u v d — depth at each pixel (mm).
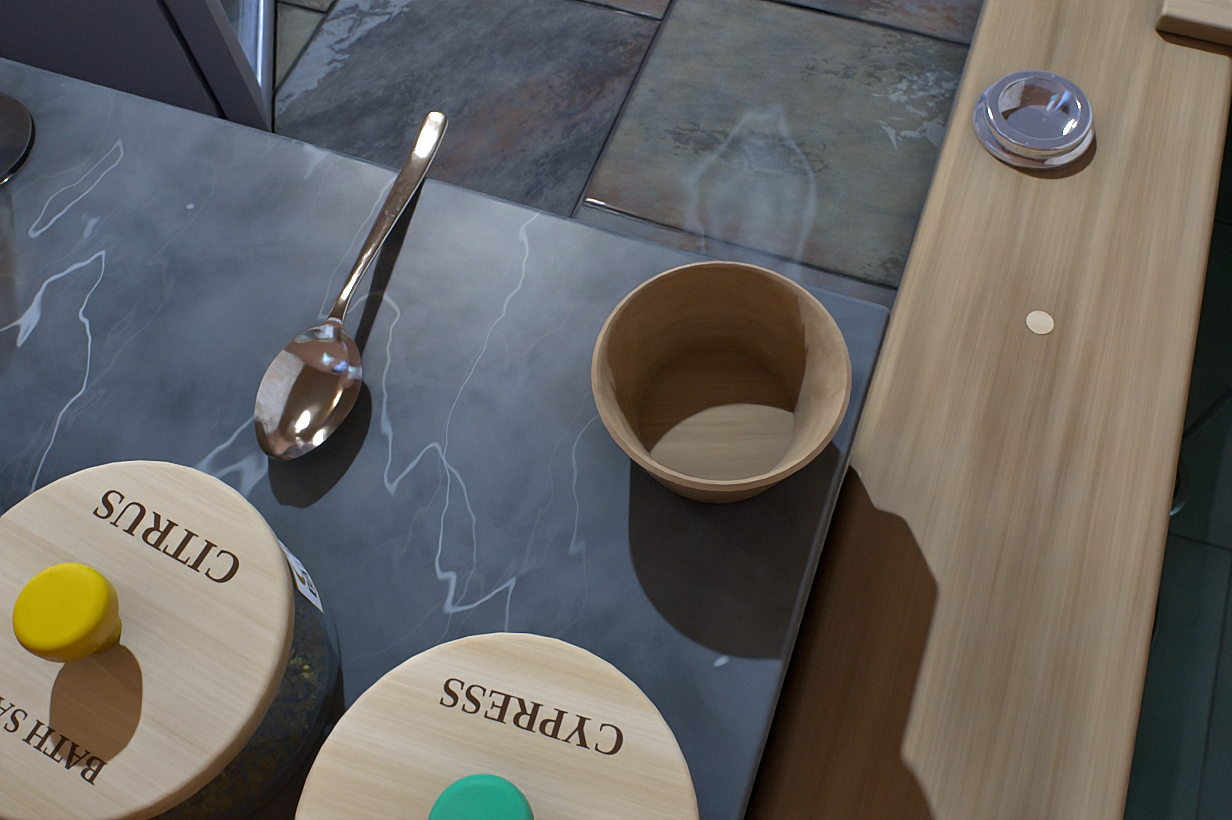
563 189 1254
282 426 421
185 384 438
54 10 1087
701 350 428
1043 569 491
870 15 1354
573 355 437
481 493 411
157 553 333
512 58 1347
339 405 426
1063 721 461
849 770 455
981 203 584
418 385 434
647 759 300
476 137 1292
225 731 308
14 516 341
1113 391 530
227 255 466
